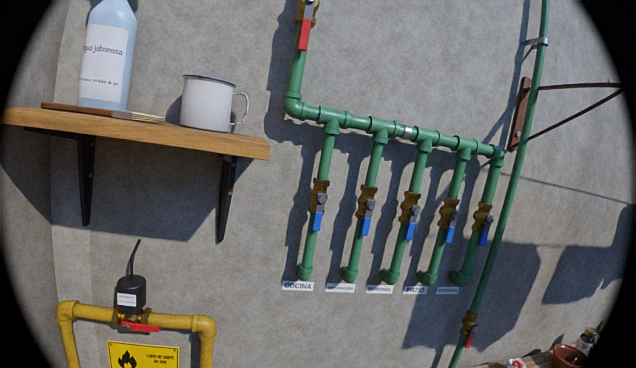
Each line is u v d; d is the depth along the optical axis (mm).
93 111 358
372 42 538
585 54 663
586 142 721
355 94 552
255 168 540
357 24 525
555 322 861
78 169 449
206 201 533
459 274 652
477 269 714
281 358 642
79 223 489
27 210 401
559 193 731
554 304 834
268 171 546
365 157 583
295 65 468
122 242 514
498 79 614
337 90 543
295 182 562
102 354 548
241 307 593
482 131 631
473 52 587
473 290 727
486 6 572
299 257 597
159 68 469
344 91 546
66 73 433
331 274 622
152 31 453
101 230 501
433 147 612
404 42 551
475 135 629
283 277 599
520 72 623
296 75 471
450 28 565
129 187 497
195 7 460
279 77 515
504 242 716
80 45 430
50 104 343
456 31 569
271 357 635
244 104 512
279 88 519
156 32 455
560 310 852
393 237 637
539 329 844
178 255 542
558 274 804
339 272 626
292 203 570
